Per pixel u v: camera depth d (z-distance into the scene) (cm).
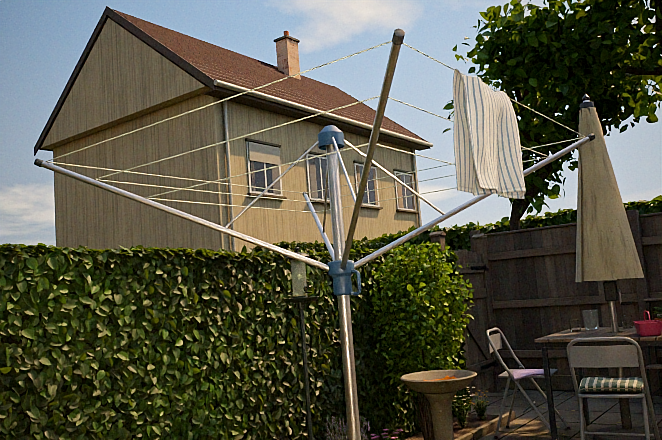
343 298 234.6
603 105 1039.3
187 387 330.3
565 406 568.2
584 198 454.2
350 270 234.3
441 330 440.5
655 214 598.8
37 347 269.3
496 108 177.2
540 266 663.8
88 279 289.5
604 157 453.3
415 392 452.4
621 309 615.2
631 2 909.0
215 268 356.3
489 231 1554.4
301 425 392.3
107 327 299.0
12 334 259.6
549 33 955.2
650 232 602.3
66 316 283.5
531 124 1022.5
